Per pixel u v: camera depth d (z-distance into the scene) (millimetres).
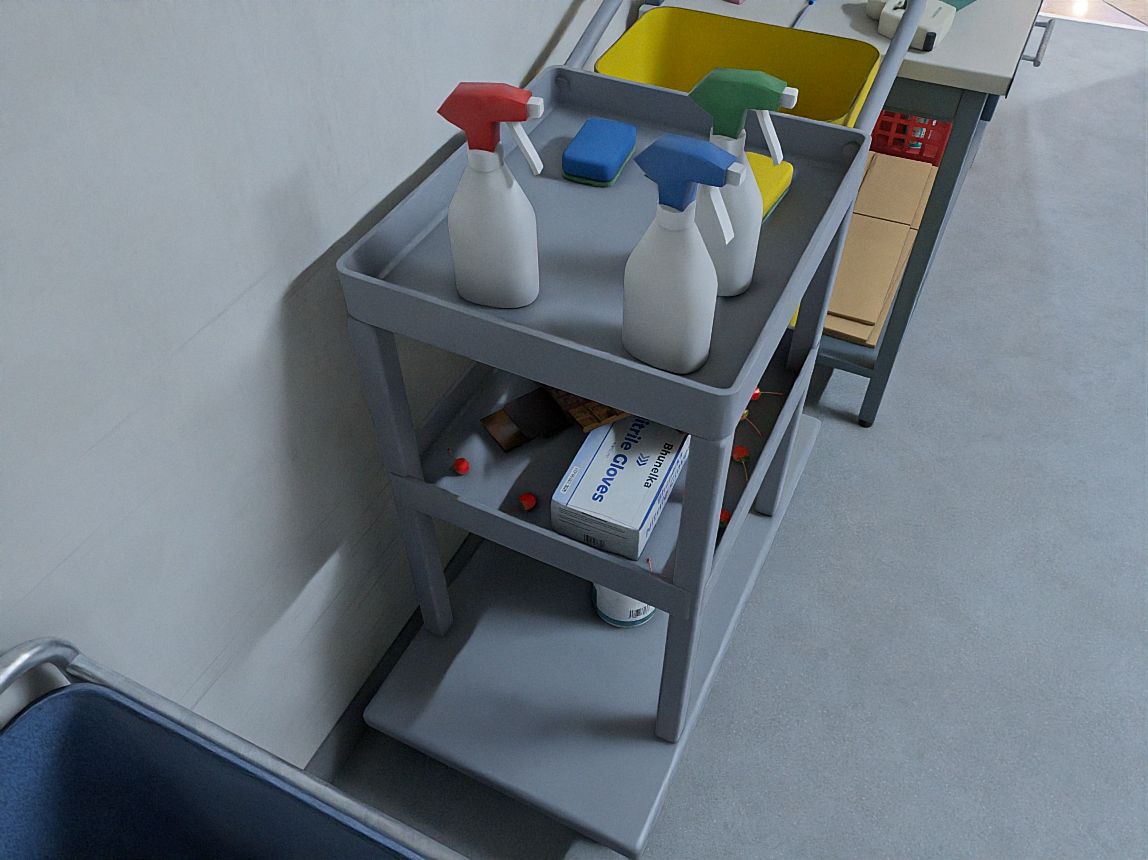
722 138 867
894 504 1835
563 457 1254
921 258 1646
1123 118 2830
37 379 743
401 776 1474
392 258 1025
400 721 1367
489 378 1360
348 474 1222
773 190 1062
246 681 1162
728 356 918
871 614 1665
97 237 750
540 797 1289
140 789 923
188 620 1016
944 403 2024
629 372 839
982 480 1875
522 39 1272
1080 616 1660
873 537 1781
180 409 898
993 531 1788
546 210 1096
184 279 848
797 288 933
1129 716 1533
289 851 879
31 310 718
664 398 841
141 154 763
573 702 1384
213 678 1095
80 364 775
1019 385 2059
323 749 1413
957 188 2300
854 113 1206
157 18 737
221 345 921
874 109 1135
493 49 1211
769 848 1394
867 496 1850
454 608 1497
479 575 1540
